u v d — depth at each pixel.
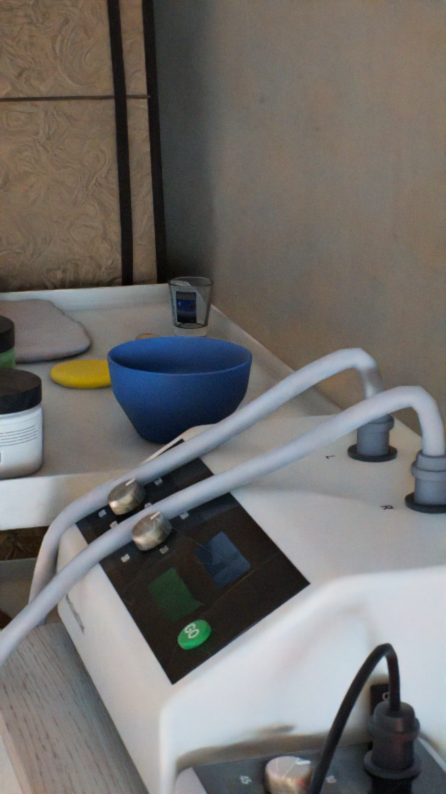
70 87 1.920
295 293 1.761
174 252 2.217
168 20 2.160
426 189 1.418
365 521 1.025
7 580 1.972
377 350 1.552
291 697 0.948
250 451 1.149
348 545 0.987
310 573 0.957
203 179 2.060
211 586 1.003
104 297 1.914
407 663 0.964
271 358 1.644
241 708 0.940
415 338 1.464
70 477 1.303
